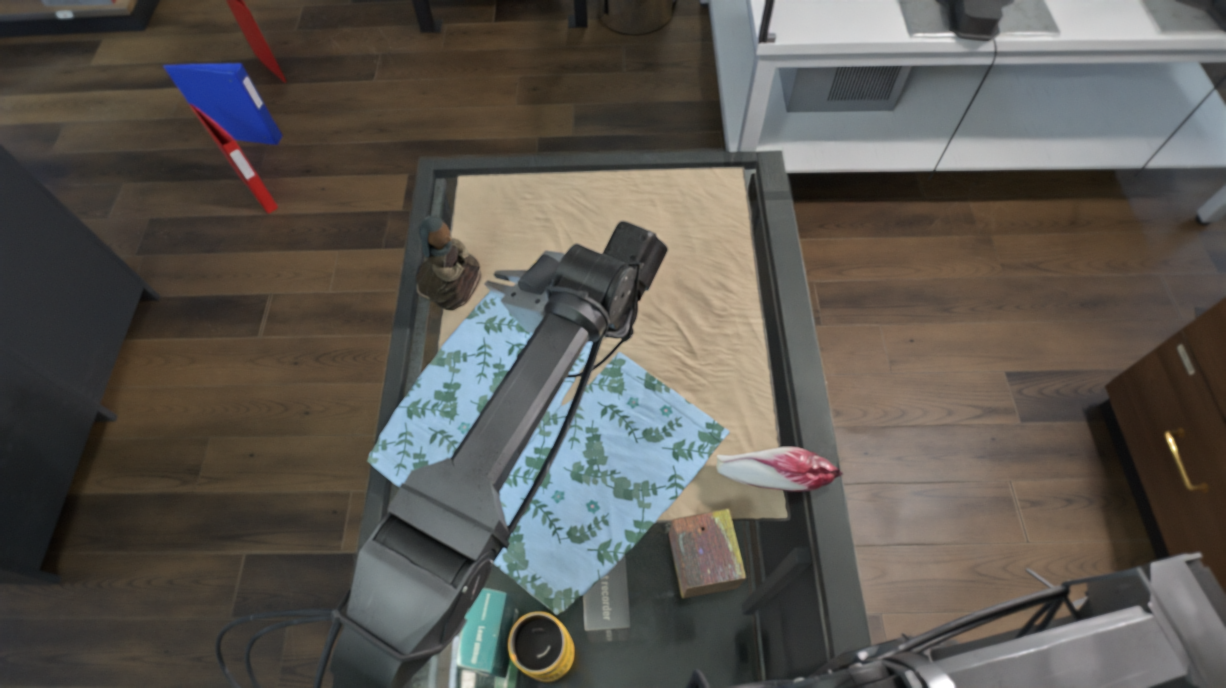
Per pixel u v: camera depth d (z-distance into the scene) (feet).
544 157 3.812
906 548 5.706
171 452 6.339
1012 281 6.943
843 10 5.462
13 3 9.118
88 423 6.166
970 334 6.664
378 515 2.865
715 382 3.078
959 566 5.621
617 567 3.028
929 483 5.966
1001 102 7.111
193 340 6.923
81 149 8.307
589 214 3.567
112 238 7.607
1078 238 7.175
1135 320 6.678
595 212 3.572
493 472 1.739
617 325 2.169
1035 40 5.232
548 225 3.541
